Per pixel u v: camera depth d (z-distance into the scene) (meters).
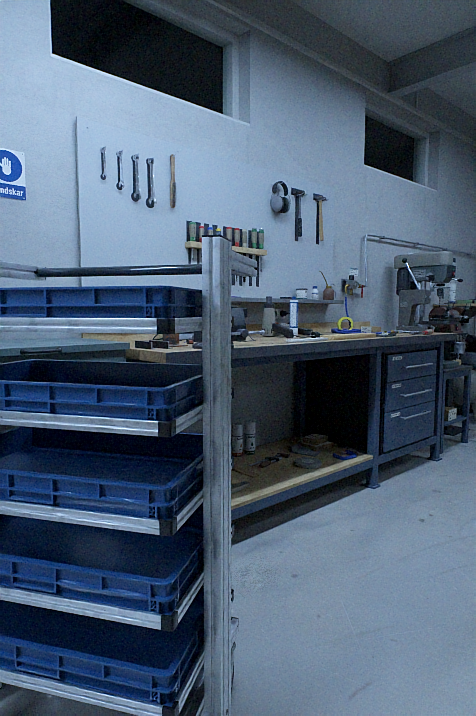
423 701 1.319
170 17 2.672
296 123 3.189
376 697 1.333
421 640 1.564
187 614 1.222
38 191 2.128
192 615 1.218
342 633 1.597
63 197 2.203
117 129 2.321
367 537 2.276
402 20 3.286
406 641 1.559
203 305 1.010
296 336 2.728
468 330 5.189
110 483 0.923
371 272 3.891
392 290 4.120
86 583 0.970
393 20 3.287
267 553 2.124
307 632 1.602
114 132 2.312
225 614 1.098
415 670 1.433
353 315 3.768
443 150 4.542
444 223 4.657
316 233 3.356
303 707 1.299
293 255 3.215
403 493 2.826
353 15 3.232
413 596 1.805
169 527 0.887
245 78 2.924
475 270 5.200
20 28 2.033
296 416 3.322
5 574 1.009
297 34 3.136
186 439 1.293
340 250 3.600
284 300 3.040
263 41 2.945
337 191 3.527
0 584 1.026
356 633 1.597
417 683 1.383
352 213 3.666
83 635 1.142
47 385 0.940
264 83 2.975
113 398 0.916
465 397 3.875
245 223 2.911
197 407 1.003
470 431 4.287
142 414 0.903
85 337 2.288
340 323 3.391
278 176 3.069
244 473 2.551
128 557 1.137
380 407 2.949
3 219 2.041
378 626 1.633
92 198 2.263
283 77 3.079
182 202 2.599
